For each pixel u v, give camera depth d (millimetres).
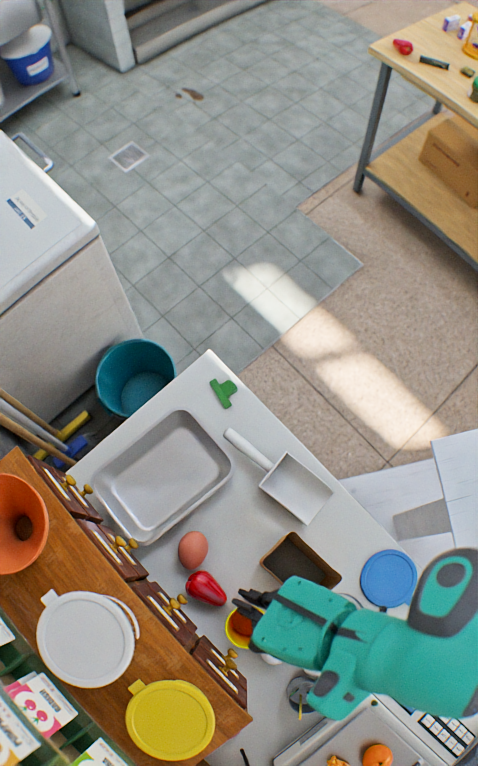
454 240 2070
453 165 2040
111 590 777
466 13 1672
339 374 2124
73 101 2684
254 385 2128
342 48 2739
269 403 2102
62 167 2525
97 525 931
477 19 1403
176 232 2359
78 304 1620
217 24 2854
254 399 1173
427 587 493
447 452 1127
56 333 1649
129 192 2445
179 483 1123
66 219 1398
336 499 1098
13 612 770
